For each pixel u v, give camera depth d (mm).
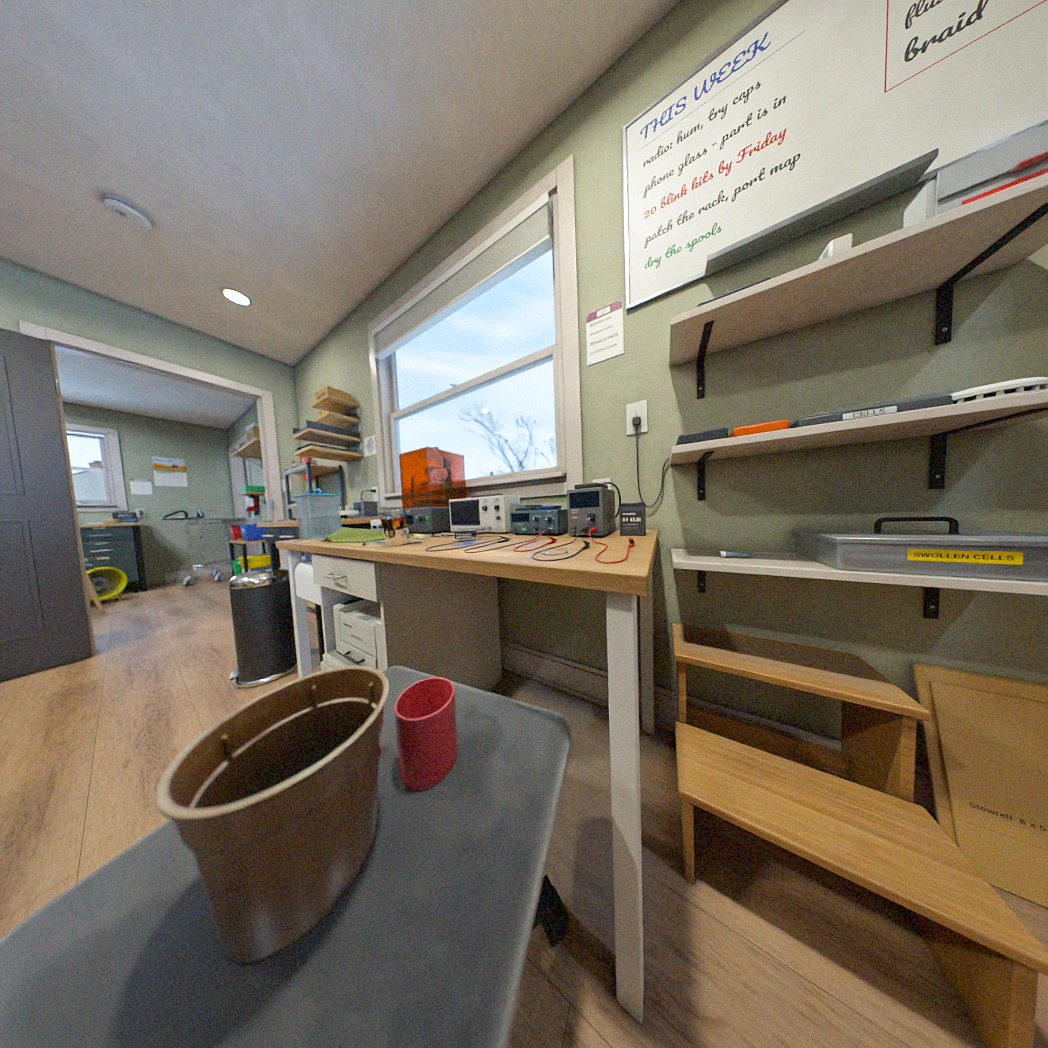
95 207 1190
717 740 624
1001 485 537
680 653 674
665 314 833
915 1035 372
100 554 2864
